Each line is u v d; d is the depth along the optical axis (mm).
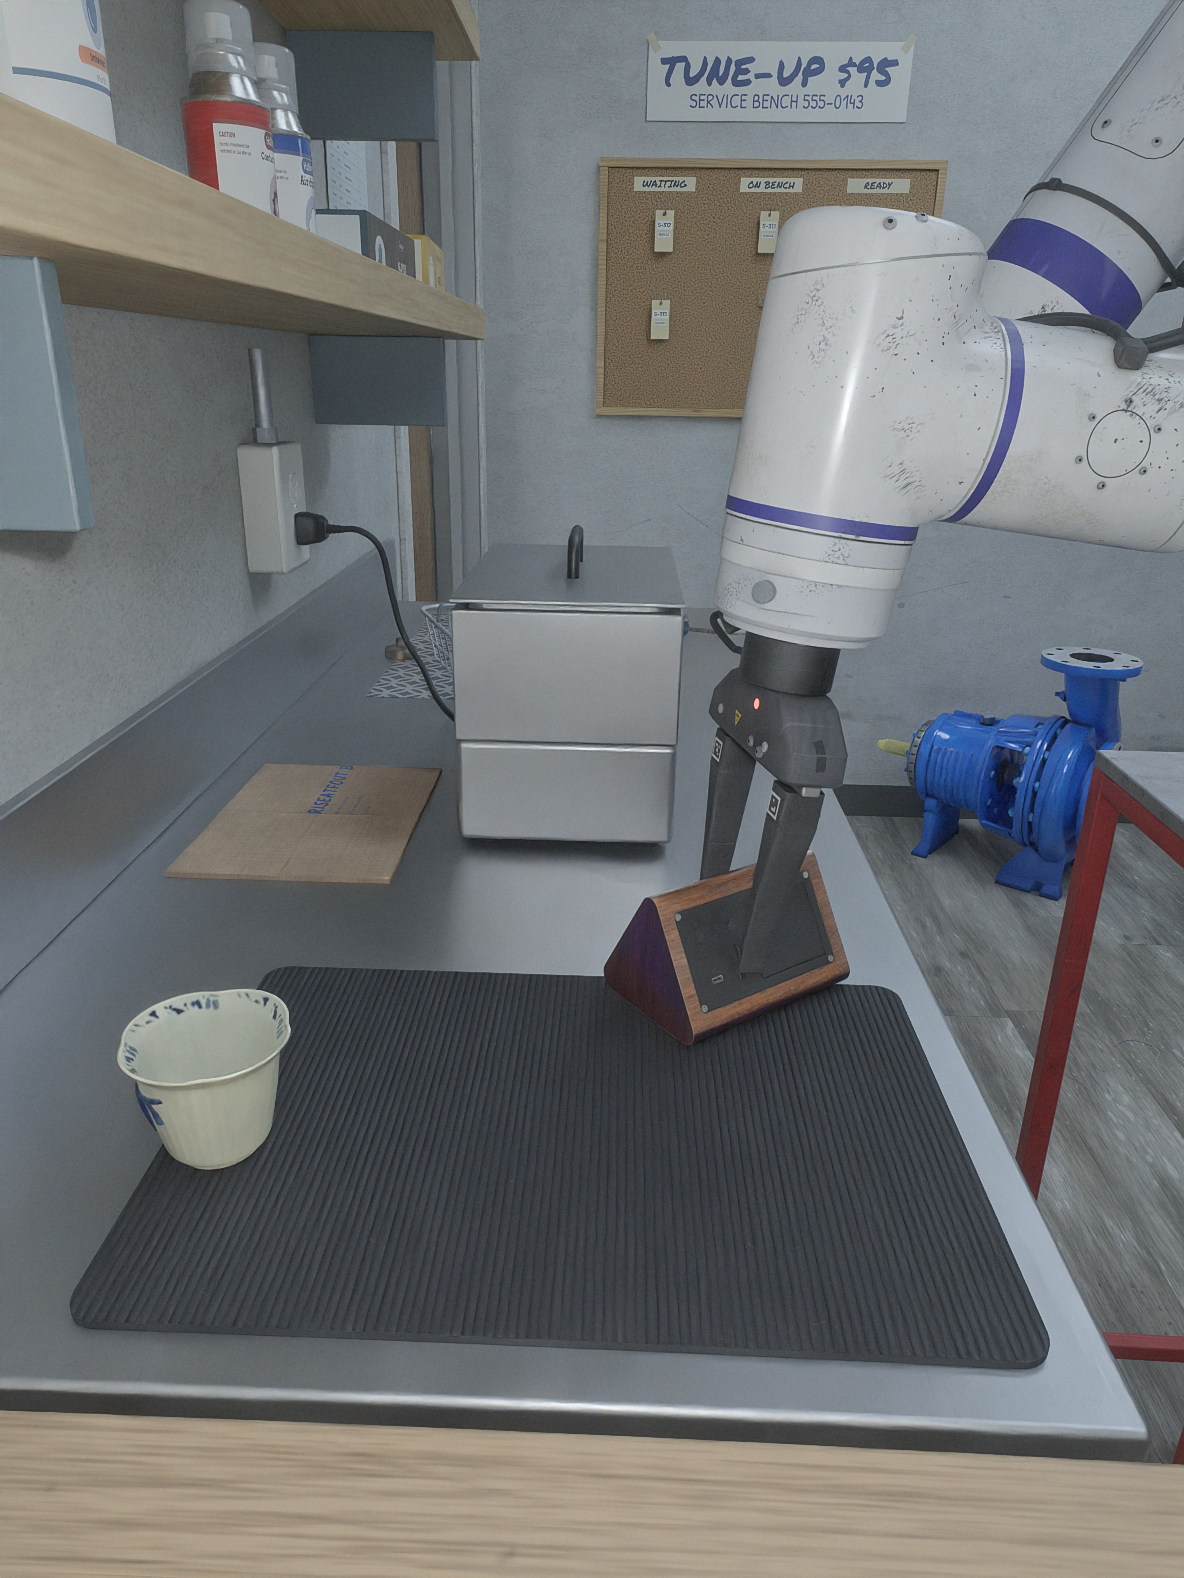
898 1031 614
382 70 1168
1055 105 2557
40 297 402
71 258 405
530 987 652
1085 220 615
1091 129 623
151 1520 353
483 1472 370
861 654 3053
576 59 2558
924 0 2492
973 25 2506
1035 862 2761
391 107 1180
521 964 685
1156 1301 1546
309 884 787
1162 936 2558
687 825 900
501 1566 341
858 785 3195
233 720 1022
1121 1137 1877
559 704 801
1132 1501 365
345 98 1179
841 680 3083
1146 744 3119
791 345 503
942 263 478
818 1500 363
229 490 1034
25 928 671
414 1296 434
